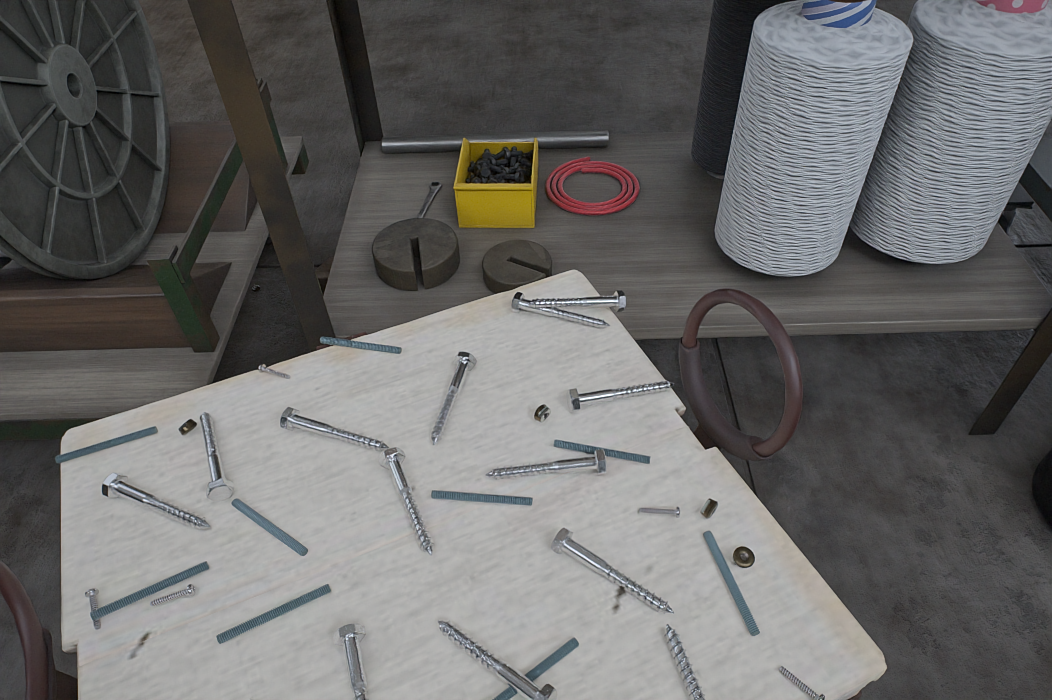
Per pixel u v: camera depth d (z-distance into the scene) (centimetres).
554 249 97.9
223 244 106.1
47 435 88.3
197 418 58.3
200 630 46.5
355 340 63.8
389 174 111.4
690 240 98.4
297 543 49.9
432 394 59.3
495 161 106.6
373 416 58.0
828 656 44.3
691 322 56.4
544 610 46.8
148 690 44.1
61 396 86.9
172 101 175.3
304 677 44.3
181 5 215.4
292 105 172.2
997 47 71.2
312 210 143.2
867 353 113.2
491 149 110.0
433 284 92.8
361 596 47.8
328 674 44.4
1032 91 73.1
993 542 90.9
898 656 81.8
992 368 110.4
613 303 64.6
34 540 95.0
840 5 70.1
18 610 45.1
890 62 70.5
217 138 111.6
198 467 55.2
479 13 205.2
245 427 57.6
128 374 89.1
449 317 65.5
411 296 92.3
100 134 95.0
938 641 82.8
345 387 60.1
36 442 106.0
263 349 117.6
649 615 46.4
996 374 109.5
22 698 81.5
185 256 83.1
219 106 172.9
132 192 102.1
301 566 49.3
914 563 89.3
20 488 100.6
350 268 96.4
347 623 46.6
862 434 102.7
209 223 89.4
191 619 47.0
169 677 44.6
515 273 90.8
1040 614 84.6
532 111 167.0
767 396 107.9
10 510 98.3
